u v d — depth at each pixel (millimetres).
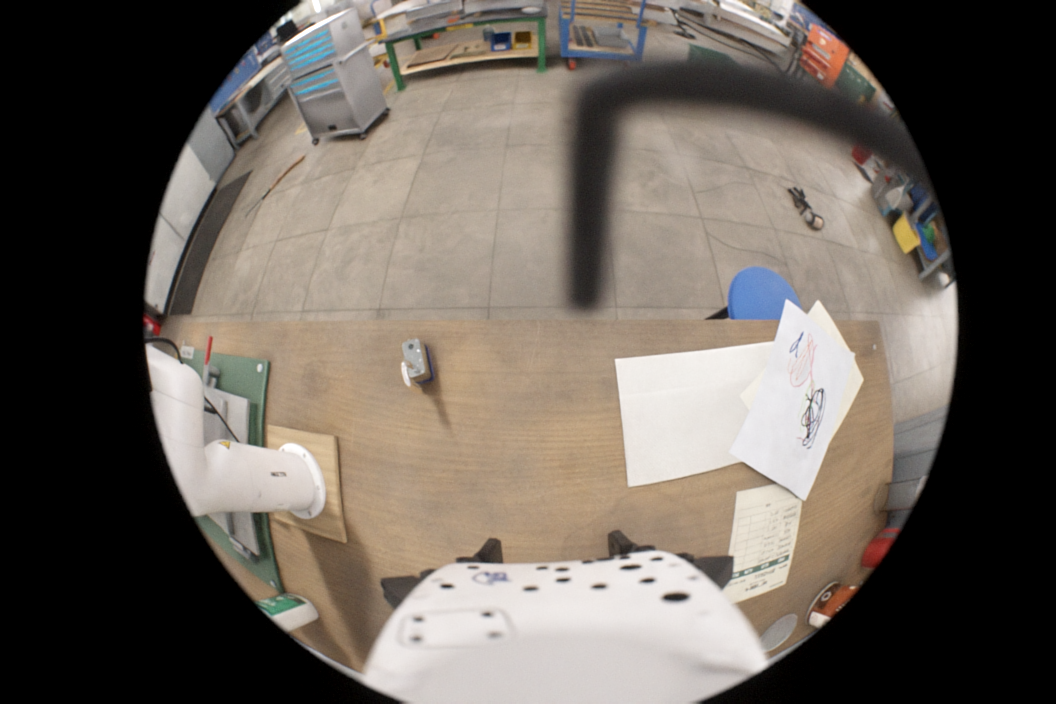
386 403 433
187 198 1401
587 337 471
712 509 377
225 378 418
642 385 445
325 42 1012
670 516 378
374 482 390
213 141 1592
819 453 391
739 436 410
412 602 63
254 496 221
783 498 371
